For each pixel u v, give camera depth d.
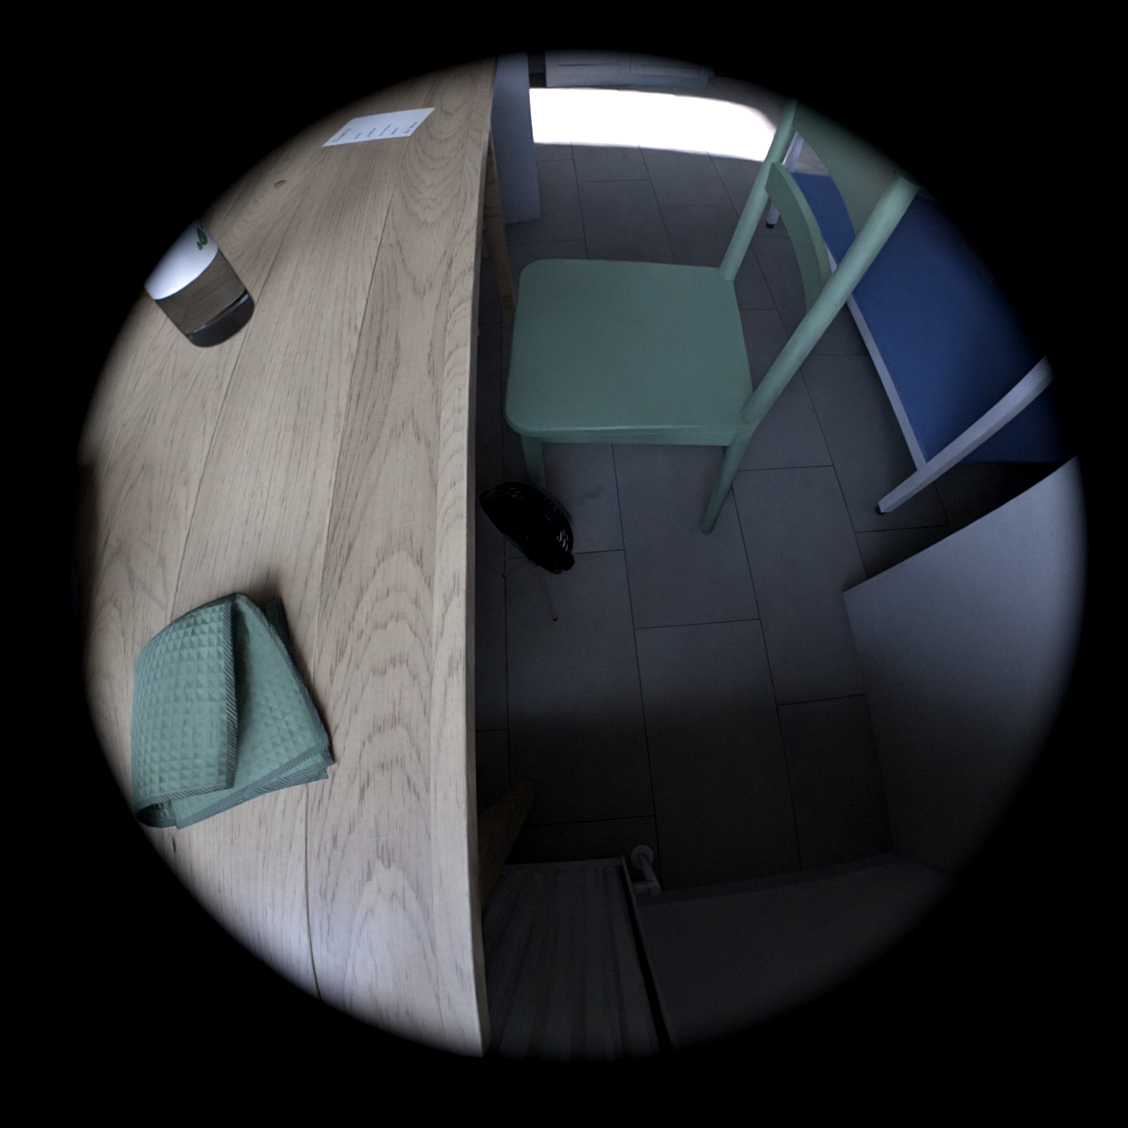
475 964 0.229
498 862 0.471
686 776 0.924
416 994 0.219
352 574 0.307
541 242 1.502
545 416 0.697
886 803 0.888
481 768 0.937
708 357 0.733
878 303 1.082
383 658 0.287
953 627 0.703
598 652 1.016
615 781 0.924
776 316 1.361
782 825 0.884
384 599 0.301
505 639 1.031
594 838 0.886
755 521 1.119
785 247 1.485
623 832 0.889
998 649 0.606
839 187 0.458
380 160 0.498
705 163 1.687
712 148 1.738
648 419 0.692
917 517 1.116
